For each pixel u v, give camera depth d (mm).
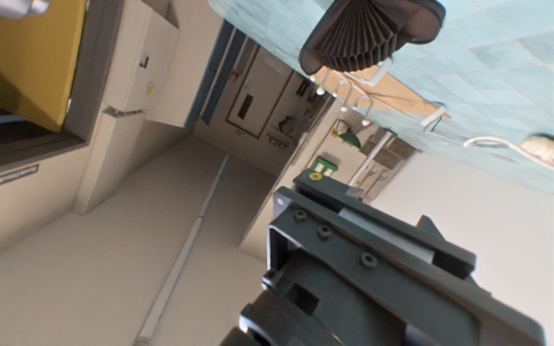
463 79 367
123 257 2083
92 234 2137
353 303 82
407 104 610
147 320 1699
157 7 2009
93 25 1614
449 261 93
